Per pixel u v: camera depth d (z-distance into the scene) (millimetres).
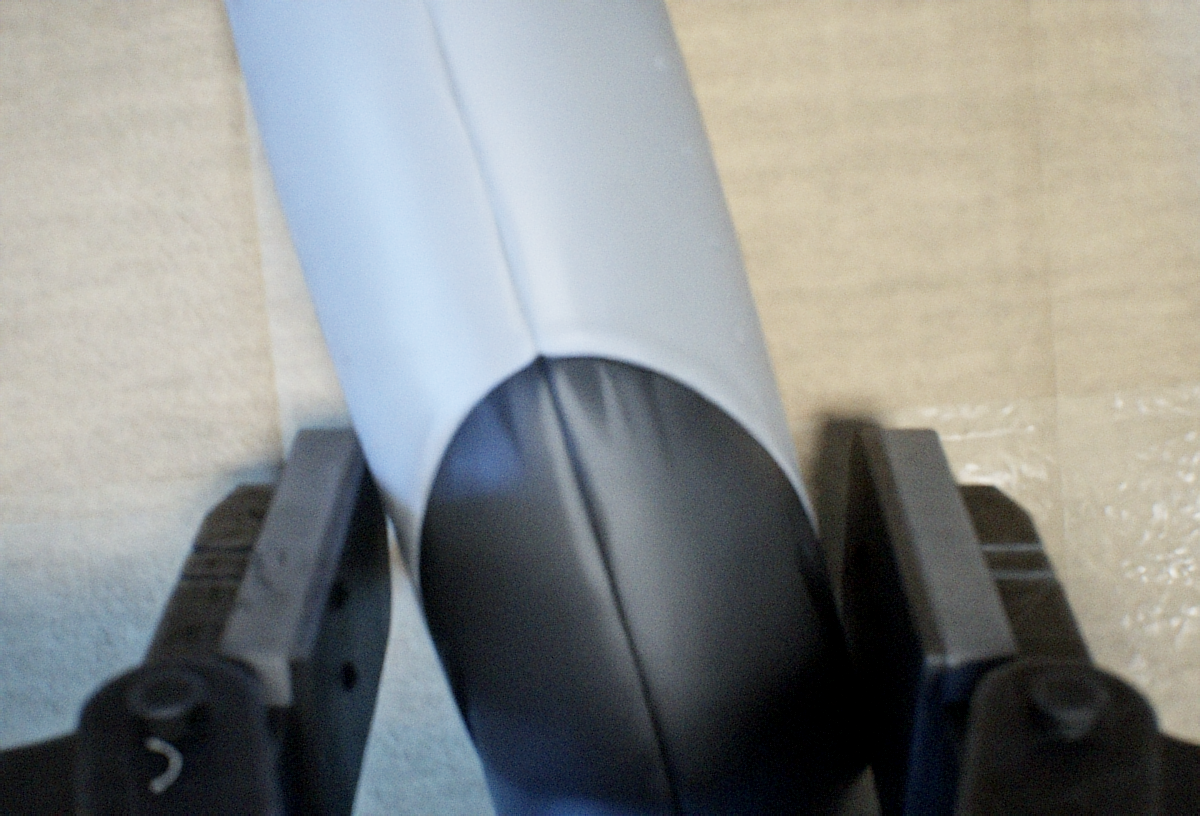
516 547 122
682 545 121
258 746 101
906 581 118
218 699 105
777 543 126
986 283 152
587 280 119
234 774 98
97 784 97
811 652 128
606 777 124
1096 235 151
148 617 157
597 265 119
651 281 121
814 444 154
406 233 119
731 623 123
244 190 152
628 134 121
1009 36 150
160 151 152
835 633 138
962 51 150
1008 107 150
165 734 102
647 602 121
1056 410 153
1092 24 149
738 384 126
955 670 110
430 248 119
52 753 108
